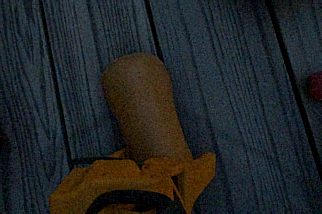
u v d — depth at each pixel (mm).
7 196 249
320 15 223
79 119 246
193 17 239
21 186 248
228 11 235
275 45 226
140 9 248
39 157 248
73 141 245
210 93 230
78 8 258
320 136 214
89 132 243
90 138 243
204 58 234
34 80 257
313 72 219
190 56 236
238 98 226
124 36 248
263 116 222
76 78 251
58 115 250
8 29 267
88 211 119
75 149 244
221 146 224
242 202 218
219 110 228
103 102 244
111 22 251
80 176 138
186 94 233
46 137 249
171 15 243
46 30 267
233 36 232
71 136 246
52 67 261
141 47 244
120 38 248
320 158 213
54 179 244
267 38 228
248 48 229
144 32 245
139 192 95
